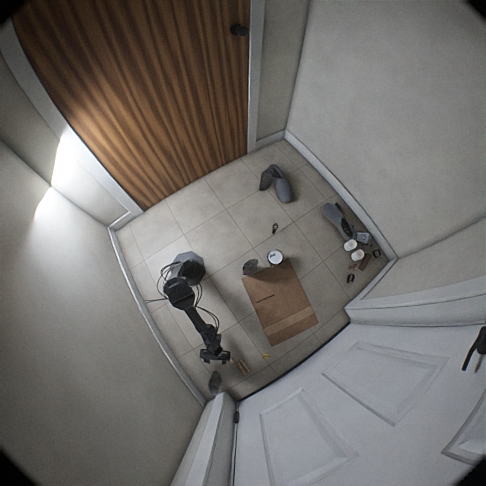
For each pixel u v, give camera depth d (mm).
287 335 1027
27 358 199
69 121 481
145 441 338
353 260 1170
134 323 835
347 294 1102
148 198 1185
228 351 903
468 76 195
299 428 448
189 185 1332
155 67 539
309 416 488
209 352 821
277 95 1051
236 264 1161
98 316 601
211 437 470
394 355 498
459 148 424
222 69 710
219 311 1074
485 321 220
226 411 711
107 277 838
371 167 949
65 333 384
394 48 391
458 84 261
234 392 918
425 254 771
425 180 671
